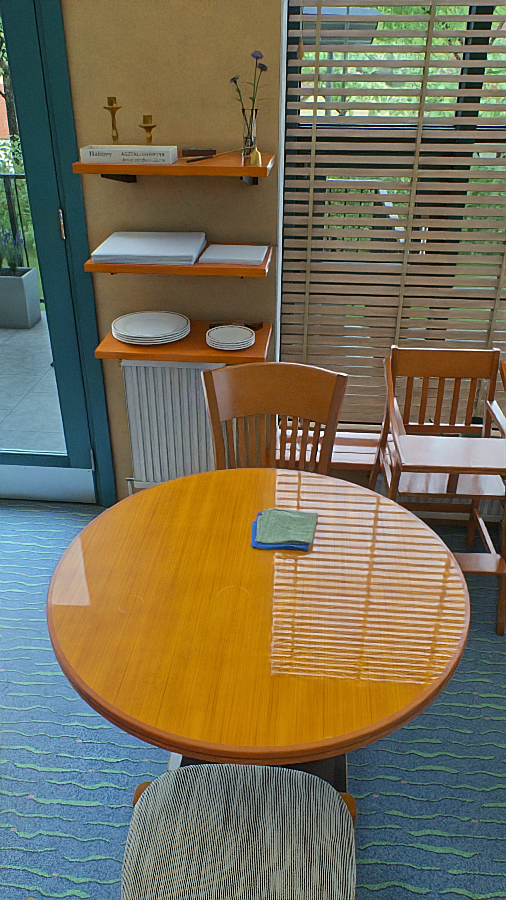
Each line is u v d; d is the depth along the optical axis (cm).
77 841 178.5
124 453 298.0
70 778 194.2
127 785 192.3
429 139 250.4
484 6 226.4
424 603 148.3
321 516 176.6
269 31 216.2
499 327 270.5
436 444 208.6
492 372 240.8
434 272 261.7
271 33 216.4
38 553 282.9
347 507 180.2
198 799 136.4
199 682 129.2
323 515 177.0
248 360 232.7
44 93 230.7
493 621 249.4
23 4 218.5
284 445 231.0
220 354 233.9
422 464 195.8
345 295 281.4
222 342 232.8
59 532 295.6
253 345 241.4
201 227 247.8
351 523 174.0
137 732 122.2
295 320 276.9
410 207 250.3
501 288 261.6
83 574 156.3
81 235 251.6
